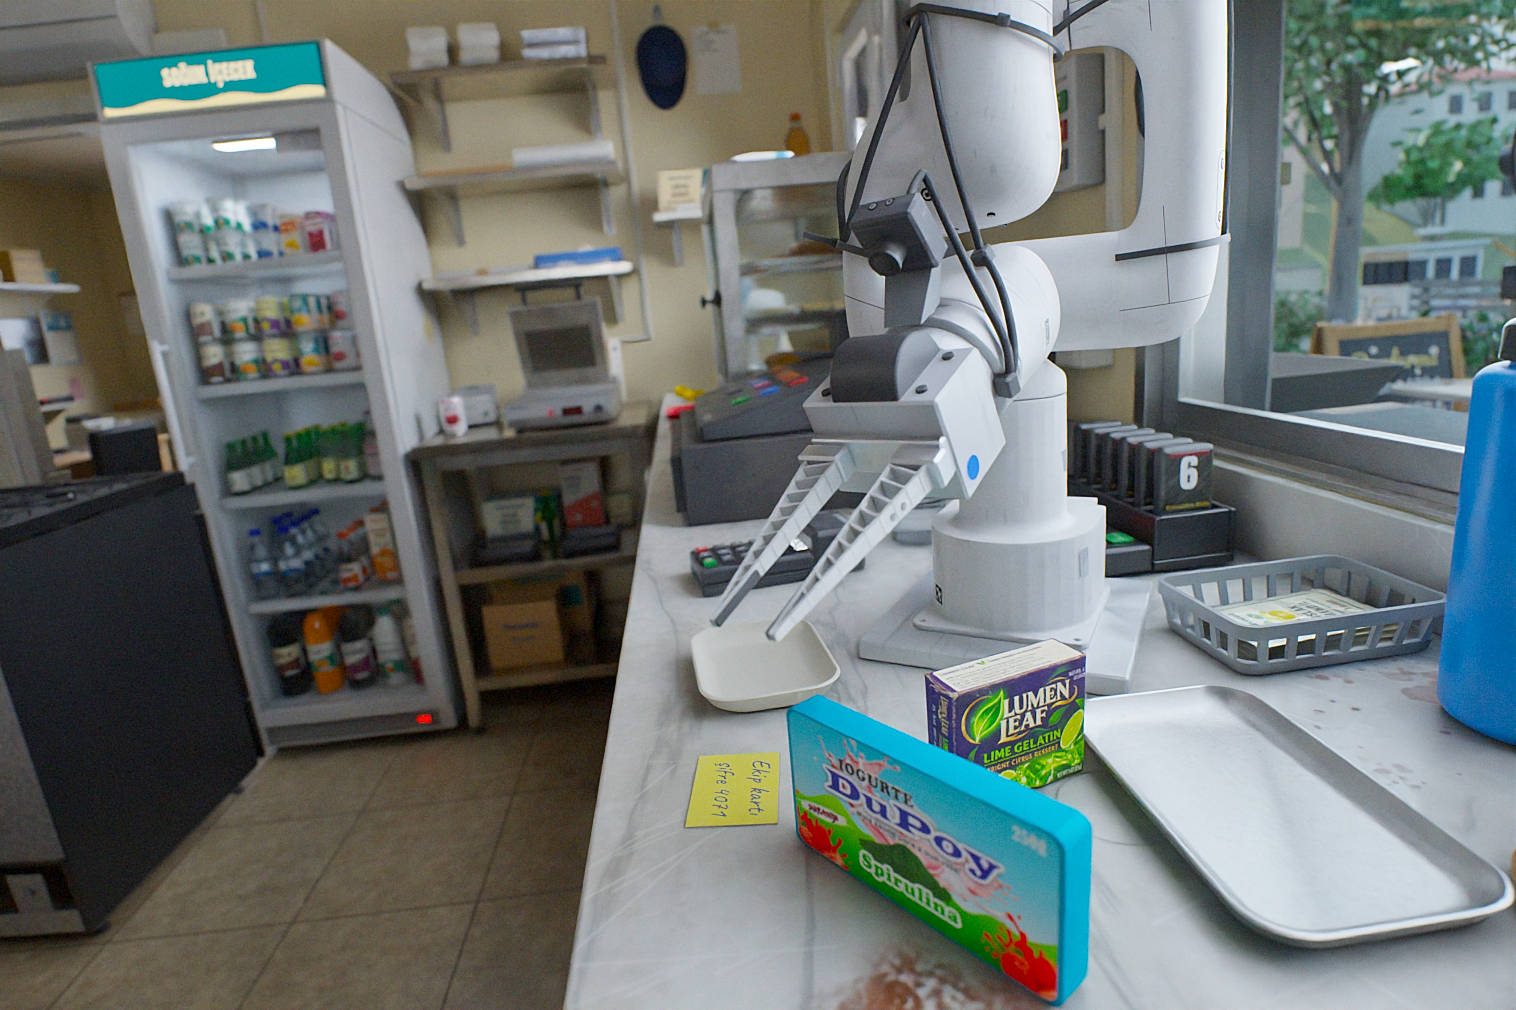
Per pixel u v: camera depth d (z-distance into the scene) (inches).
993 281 16.47
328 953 62.20
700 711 21.80
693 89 103.43
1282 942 12.22
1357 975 11.71
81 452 177.47
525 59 93.81
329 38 98.29
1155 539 28.06
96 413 210.82
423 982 58.67
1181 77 18.49
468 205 104.10
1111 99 35.63
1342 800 15.40
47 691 61.83
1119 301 20.45
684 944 13.71
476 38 92.94
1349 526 24.69
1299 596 23.57
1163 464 28.08
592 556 91.95
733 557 30.87
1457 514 17.30
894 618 25.28
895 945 13.27
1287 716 17.68
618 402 98.90
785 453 40.07
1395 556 23.07
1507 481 15.73
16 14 87.75
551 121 102.77
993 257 17.16
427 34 92.37
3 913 66.23
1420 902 12.72
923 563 32.00
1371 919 12.51
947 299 16.44
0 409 104.60
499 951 61.17
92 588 67.44
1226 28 18.72
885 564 32.30
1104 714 19.15
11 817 60.81
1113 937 12.96
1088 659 21.34
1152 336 20.94
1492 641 16.40
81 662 65.47
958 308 16.14
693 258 108.10
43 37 89.09
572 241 106.24
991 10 16.33
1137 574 28.69
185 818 75.73
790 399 40.12
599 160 96.07
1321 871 13.66
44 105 96.59
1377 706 18.78
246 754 86.17
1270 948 12.39
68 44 89.88
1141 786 16.54
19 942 65.42
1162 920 13.20
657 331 109.79
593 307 93.06
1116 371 38.79
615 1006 12.55
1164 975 12.13
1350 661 20.89
